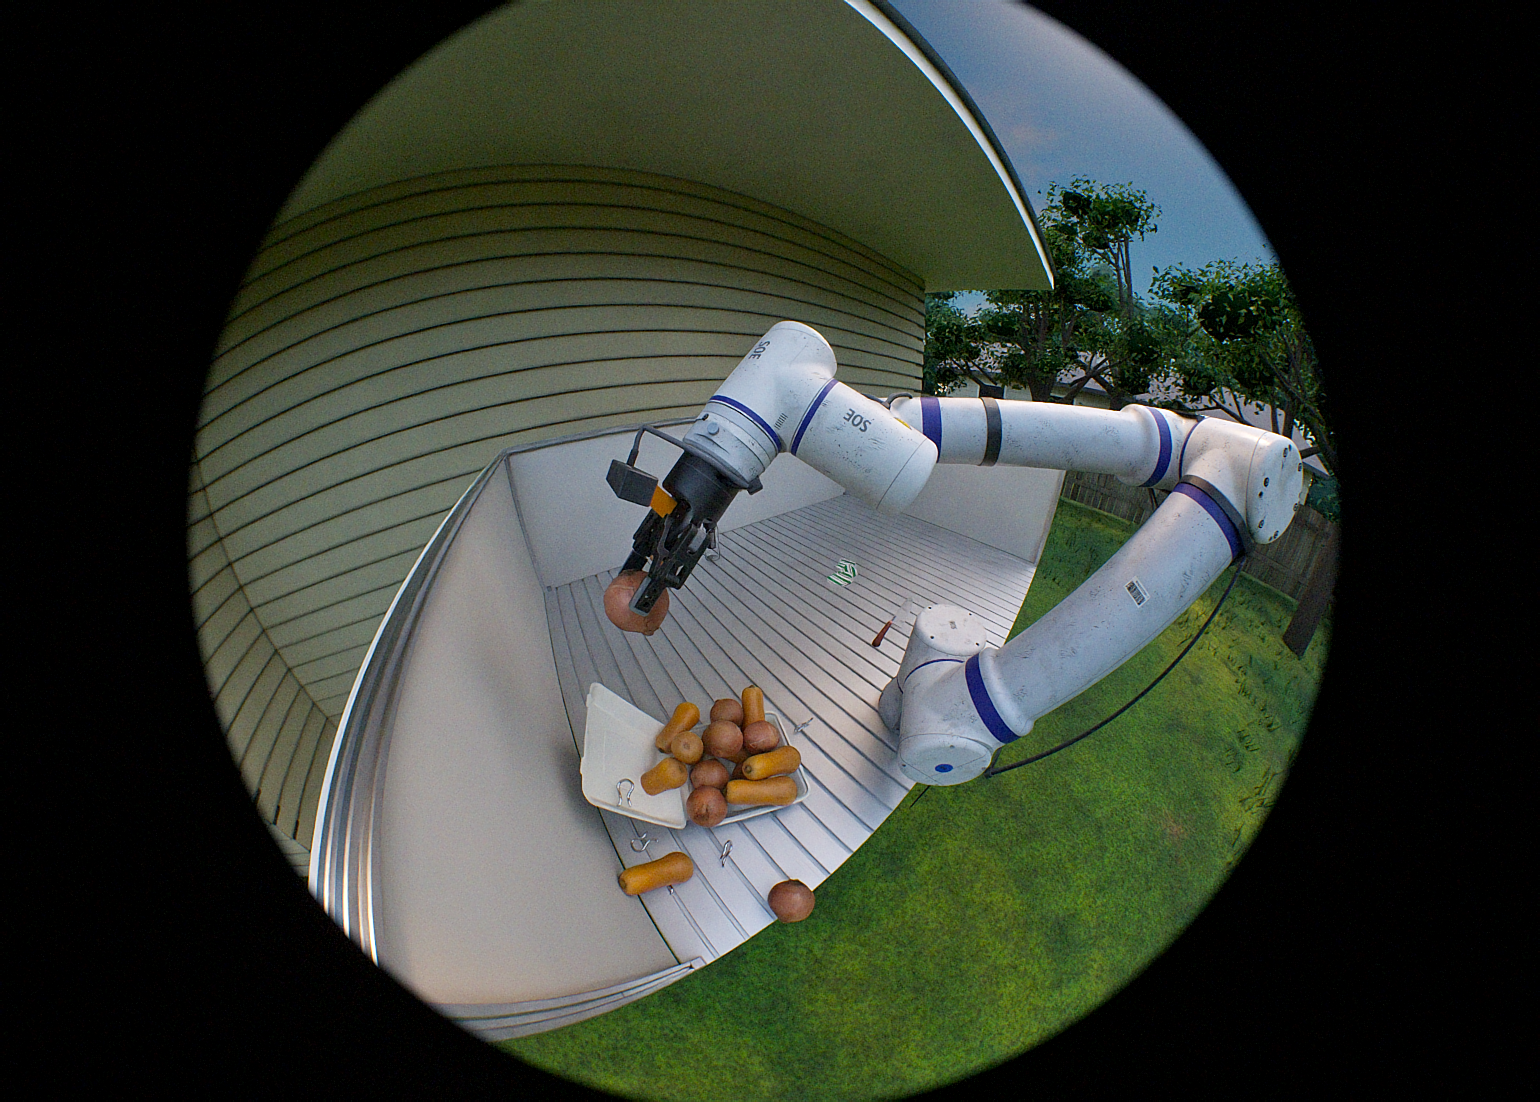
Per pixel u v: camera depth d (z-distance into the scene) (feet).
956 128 1.592
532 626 2.242
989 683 1.182
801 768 1.761
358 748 0.175
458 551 1.049
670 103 1.577
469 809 0.409
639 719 1.818
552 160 1.990
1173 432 0.728
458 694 0.652
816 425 1.017
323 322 1.088
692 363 4.438
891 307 6.531
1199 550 0.536
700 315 4.212
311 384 1.234
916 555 4.576
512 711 1.045
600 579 4.037
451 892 0.186
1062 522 11.651
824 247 4.909
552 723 1.599
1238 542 0.402
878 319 6.393
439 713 0.505
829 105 1.675
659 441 4.164
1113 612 0.817
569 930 0.385
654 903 1.007
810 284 5.070
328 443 1.618
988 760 1.139
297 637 1.461
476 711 0.720
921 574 4.098
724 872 1.225
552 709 1.769
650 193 2.985
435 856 0.217
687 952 0.771
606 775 1.294
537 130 1.403
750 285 4.440
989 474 4.521
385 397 2.030
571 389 3.539
